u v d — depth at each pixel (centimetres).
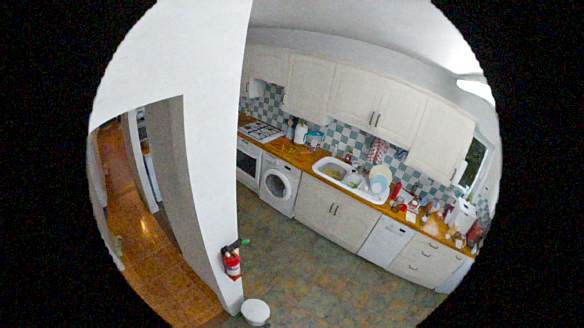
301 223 282.3
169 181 107.5
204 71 48.4
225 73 54.6
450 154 158.7
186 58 41.8
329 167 261.6
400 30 71.0
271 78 254.2
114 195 230.4
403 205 198.6
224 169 72.4
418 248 180.5
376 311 169.0
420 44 82.0
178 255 196.4
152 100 39.2
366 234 216.8
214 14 40.6
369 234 219.7
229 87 58.4
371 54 201.4
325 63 206.3
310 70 219.6
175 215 129.8
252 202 301.3
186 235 131.9
